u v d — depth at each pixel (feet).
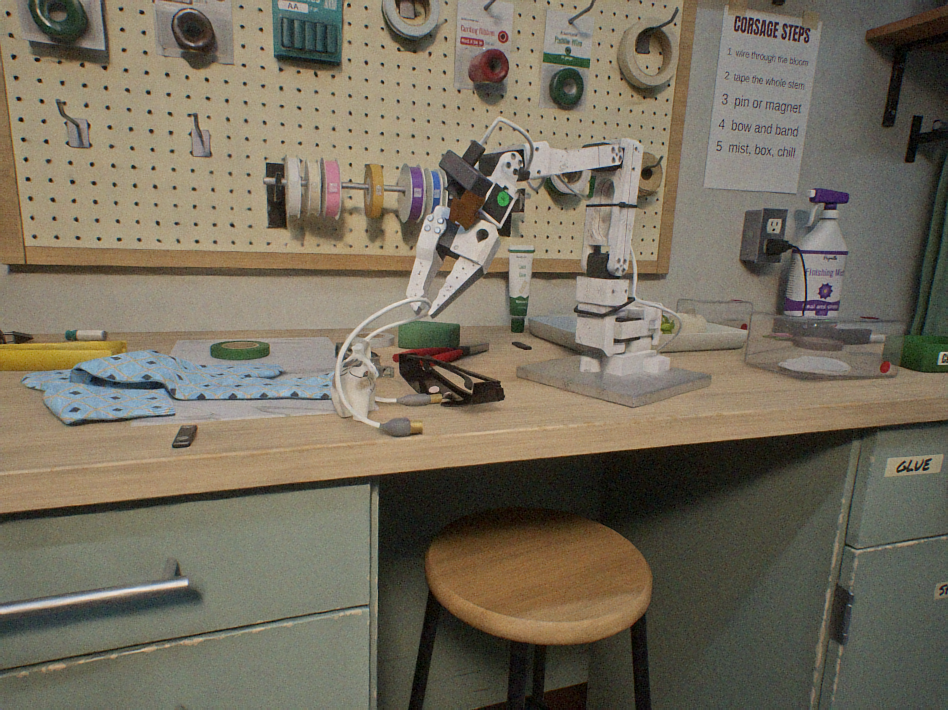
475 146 1.665
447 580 2.668
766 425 2.137
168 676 1.679
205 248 3.079
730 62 3.947
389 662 3.962
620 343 2.377
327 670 1.836
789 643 2.819
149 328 3.143
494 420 1.884
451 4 3.237
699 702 3.407
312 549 1.743
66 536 1.523
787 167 4.263
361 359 1.857
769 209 4.077
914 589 2.703
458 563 2.805
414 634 3.982
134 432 1.668
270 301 3.311
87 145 2.825
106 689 1.631
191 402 1.933
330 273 3.386
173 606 1.645
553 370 2.390
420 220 3.410
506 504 4.017
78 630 1.578
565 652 4.432
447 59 3.285
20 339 2.699
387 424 1.696
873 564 2.579
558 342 3.142
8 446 1.541
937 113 4.622
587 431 1.895
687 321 3.179
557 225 3.693
